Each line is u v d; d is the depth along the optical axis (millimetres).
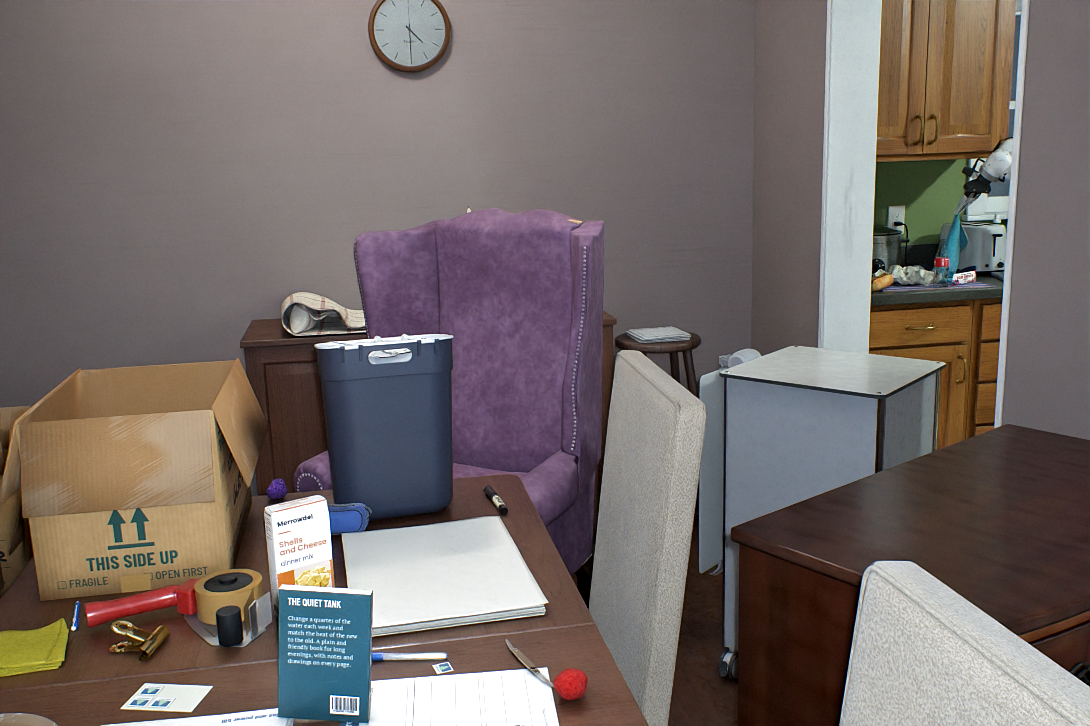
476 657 1468
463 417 3277
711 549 2927
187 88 3662
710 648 3023
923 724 891
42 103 3584
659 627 1687
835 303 3577
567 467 2843
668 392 1691
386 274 3214
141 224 3725
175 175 3713
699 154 4061
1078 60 2256
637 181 4036
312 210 3827
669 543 1659
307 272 3869
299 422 3509
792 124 3726
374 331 3199
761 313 4133
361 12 3719
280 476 3539
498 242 3161
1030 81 2418
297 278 3867
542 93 3898
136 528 1701
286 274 3856
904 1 3750
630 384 1902
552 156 3954
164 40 3616
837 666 1527
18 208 3638
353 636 1283
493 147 3905
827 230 3516
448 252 3263
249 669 1453
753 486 2694
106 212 3695
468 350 3272
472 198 3929
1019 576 1431
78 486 1638
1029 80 2421
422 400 1953
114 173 3673
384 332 3217
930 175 4263
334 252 3873
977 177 3741
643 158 4022
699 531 2863
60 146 3622
